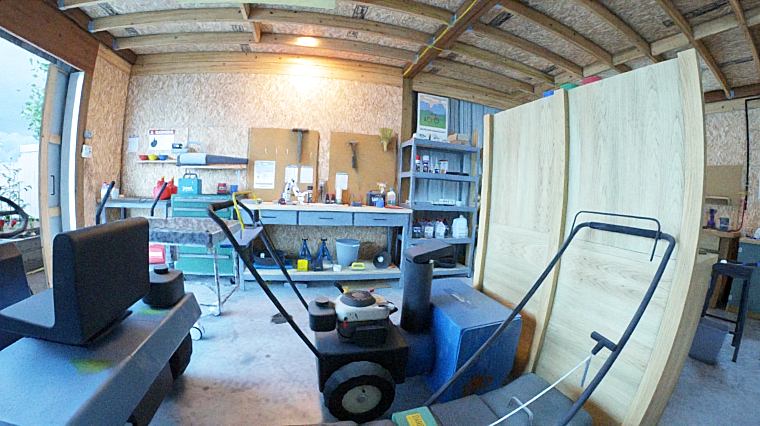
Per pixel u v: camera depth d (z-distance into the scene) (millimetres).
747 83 1430
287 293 2563
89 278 531
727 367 882
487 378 1110
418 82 3346
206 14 1862
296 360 1496
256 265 2631
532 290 916
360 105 3195
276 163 3002
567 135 1062
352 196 3256
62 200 1748
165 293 938
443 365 1144
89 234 539
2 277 575
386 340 1206
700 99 479
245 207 1298
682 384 908
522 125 1371
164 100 2600
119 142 2455
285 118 2996
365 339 1106
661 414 701
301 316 2102
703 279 611
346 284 2931
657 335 625
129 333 708
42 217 1527
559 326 1076
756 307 1244
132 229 752
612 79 810
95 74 1845
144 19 1711
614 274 836
